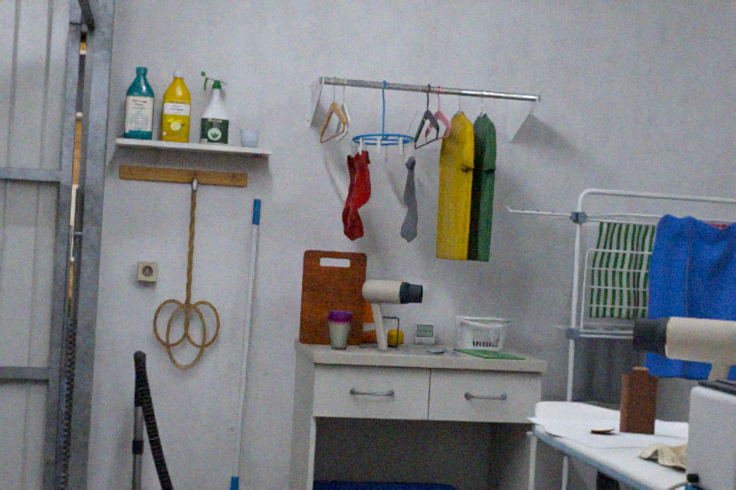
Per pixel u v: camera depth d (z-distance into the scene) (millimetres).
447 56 4351
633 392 2277
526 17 4406
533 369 3856
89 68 4105
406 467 4317
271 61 4233
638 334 2195
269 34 4231
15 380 4062
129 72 4142
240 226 4216
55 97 4080
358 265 4058
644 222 4083
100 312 4129
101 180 4020
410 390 3807
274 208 4238
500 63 4388
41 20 4070
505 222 4396
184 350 4183
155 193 4161
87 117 4105
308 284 4004
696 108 4532
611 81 4469
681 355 2145
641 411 2278
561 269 4437
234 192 4212
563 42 4433
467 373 3841
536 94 4107
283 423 4249
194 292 4188
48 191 4078
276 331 4242
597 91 4459
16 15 4047
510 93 4086
